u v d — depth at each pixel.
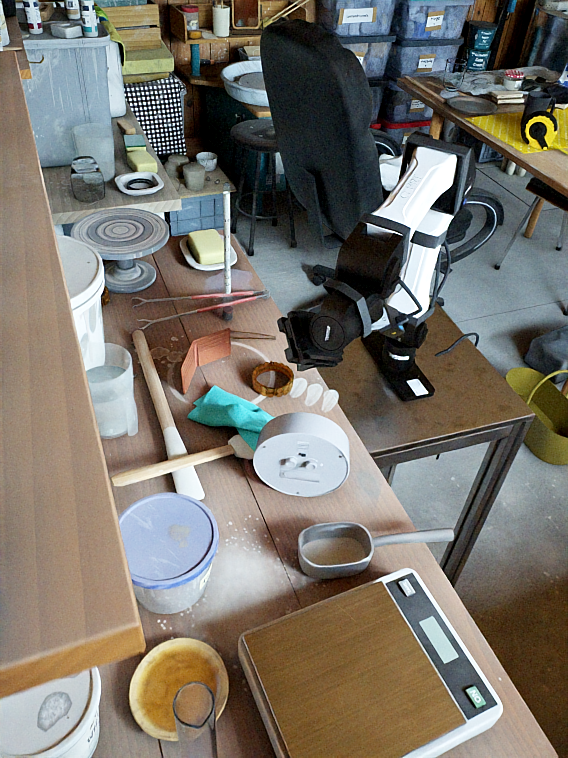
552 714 1.501
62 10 1.896
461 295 2.851
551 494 2.009
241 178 2.947
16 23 1.427
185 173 2.924
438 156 0.880
